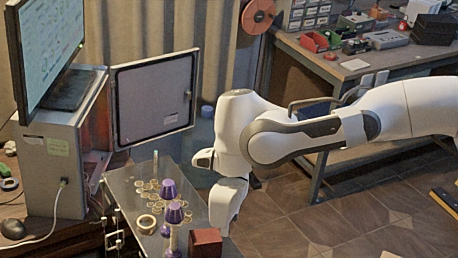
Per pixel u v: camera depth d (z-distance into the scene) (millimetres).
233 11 2424
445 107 855
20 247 1621
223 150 1010
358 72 2289
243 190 1117
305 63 2497
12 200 1709
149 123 2060
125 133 2006
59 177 1579
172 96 2063
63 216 1677
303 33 2634
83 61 2161
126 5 2122
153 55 2301
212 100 2625
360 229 2619
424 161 3203
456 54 2620
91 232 1795
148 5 2166
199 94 2638
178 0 2250
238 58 2733
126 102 1928
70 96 1568
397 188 2941
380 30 2737
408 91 878
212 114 2600
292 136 884
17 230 1585
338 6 2920
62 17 1531
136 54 2229
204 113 2566
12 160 1916
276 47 2838
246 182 1139
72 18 1639
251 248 2431
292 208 2703
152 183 1413
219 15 2354
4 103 2073
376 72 2351
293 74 3037
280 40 2641
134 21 2142
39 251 1707
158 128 2107
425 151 3301
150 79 1943
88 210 1722
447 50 2595
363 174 3023
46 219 1674
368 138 870
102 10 2095
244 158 937
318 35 2483
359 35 2676
